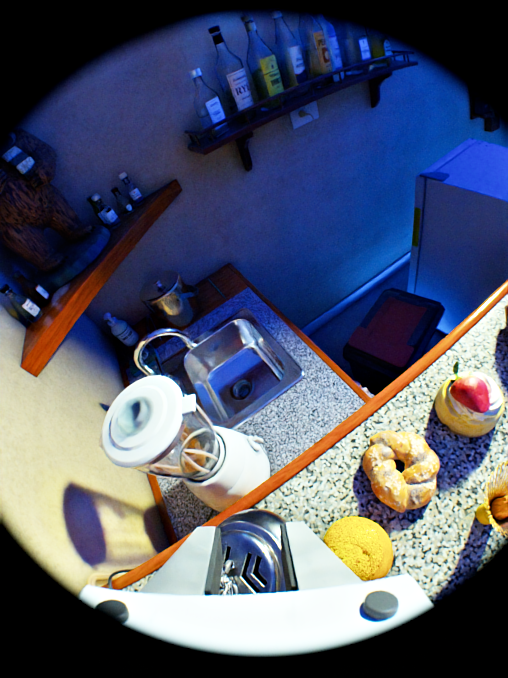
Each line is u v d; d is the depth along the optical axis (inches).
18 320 23.71
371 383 48.67
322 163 45.45
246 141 34.72
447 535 10.60
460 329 16.05
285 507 13.47
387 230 63.92
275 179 43.11
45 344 22.35
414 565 10.34
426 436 13.40
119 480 23.61
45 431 19.04
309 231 52.59
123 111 28.52
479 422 11.67
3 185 19.12
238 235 45.63
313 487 13.66
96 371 32.79
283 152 41.09
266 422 28.12
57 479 17.22
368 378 47.71
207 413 30.81
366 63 32.64
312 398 28.16
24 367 20.77
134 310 43.90
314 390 28.62
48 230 31.56
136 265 40.02
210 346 38.91
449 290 50.75
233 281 43.99
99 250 28.38
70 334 32.11
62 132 26.59
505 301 16.23
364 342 42.59
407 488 11.57
